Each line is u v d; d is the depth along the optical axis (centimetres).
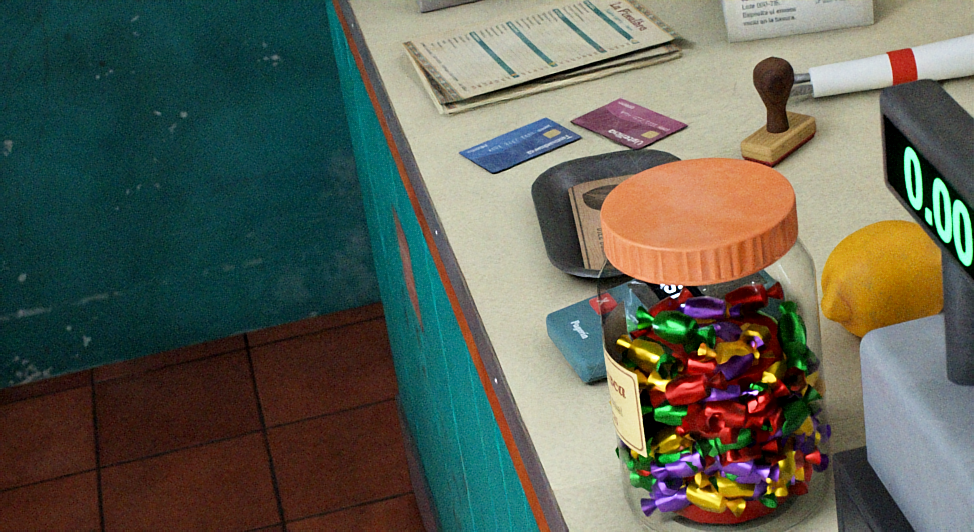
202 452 311.9
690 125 170.1
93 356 337.9
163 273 333.9
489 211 162.3
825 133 165.3
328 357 330.4
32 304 331.9
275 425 315.4
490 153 170.8
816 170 160.1
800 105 170.3
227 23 317.9
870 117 166.5
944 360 102.7
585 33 186.9
